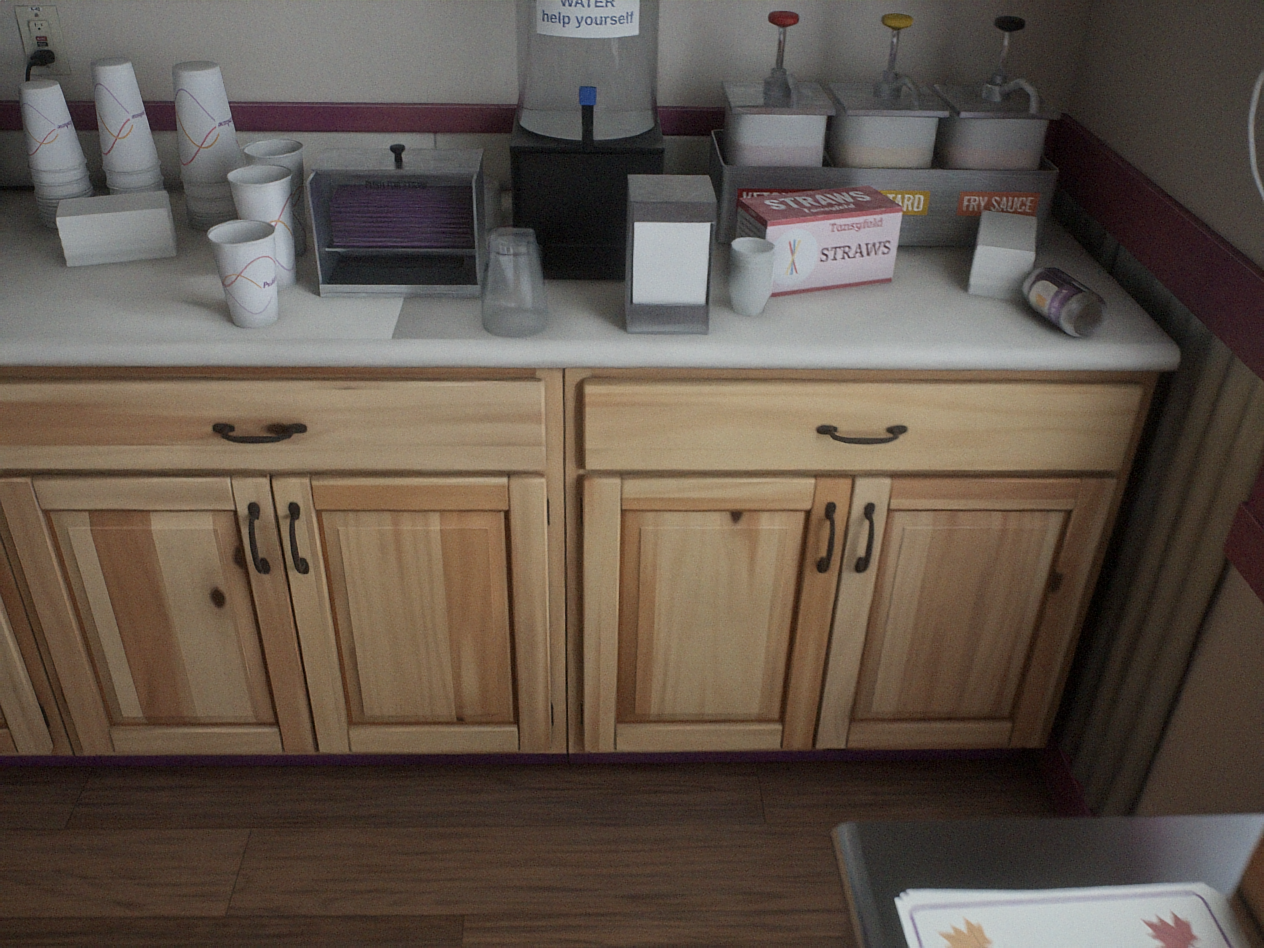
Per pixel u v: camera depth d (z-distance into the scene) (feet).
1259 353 4.723
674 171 6.747
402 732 6.407
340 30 6.381
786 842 6.560
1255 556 4.735
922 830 3.098
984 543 5.833
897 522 5.767
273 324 5.208
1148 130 5.778
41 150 5.935
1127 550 5.958
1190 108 5.370
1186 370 5.378
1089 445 5.531
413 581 5.842
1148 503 5.763
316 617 5.943
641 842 6.538
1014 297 5.615
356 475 5.527
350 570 5.792
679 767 7.021
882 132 6.210
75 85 6.488
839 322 5.358
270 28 6.362
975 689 6.380
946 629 6.135
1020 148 6.030
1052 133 6.768
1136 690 5.883
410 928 6.030
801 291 5.609
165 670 6.110
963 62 6.588
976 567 5.915
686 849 6.504
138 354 5.040
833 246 5.536
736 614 6.030
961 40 6.521
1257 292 4.736
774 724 6.494
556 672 6.293
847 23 6.452
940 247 6.185
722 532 5.741
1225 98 5.071
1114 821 3.135
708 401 5.330
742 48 6.508
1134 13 5.915
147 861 6.340
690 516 5.712
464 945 5.953
